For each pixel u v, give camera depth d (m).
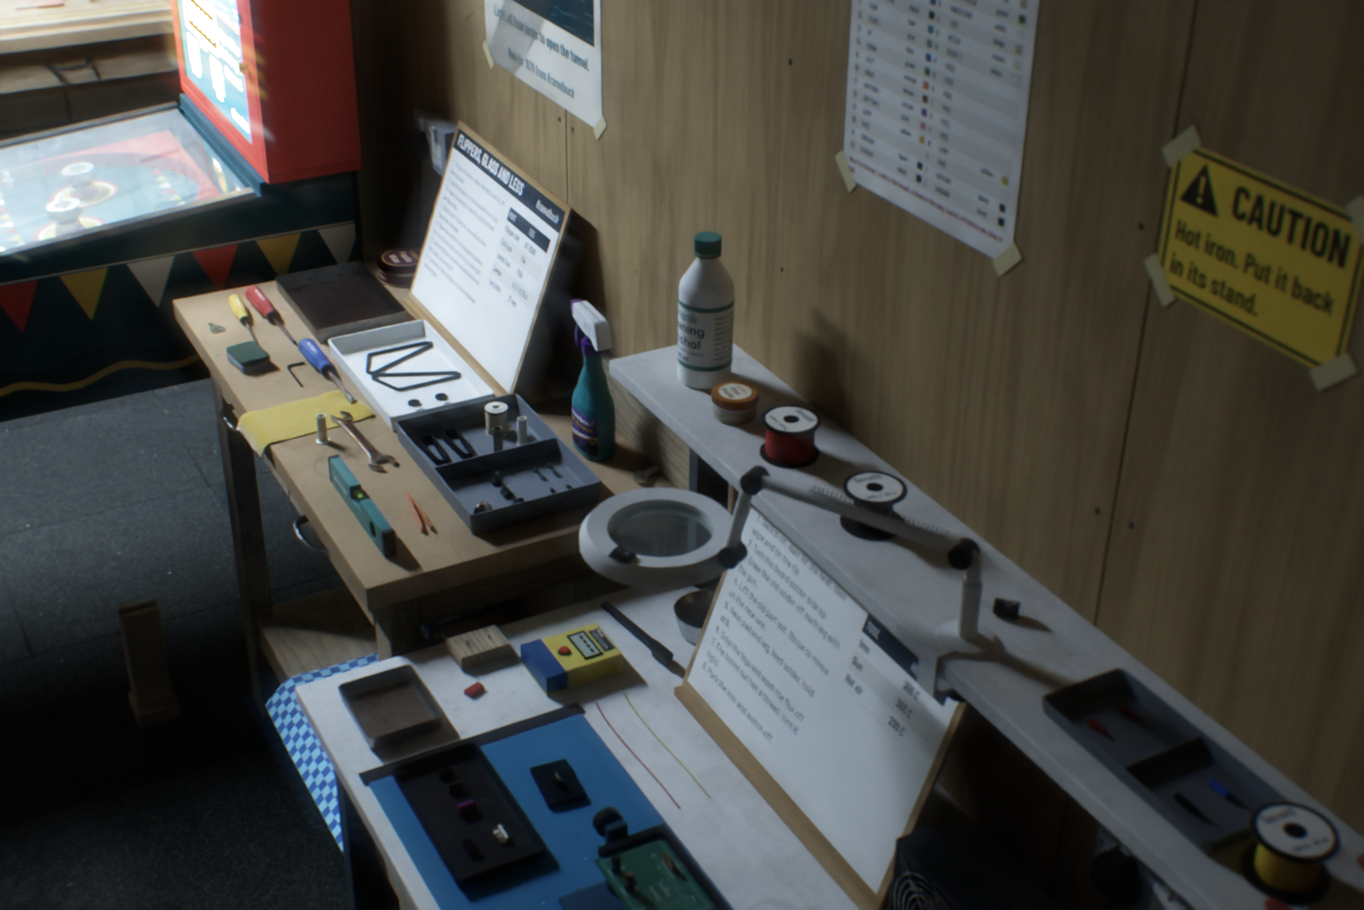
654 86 2.274
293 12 2.915
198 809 3.101
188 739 3.272
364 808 1.971
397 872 1.885
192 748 3.249
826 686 1.928
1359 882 1.386
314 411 2.630
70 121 4.987
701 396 2.102
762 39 2.004
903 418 1.917
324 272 3.040
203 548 3.851
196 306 2.958
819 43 1.898
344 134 3.056
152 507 4.000
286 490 2.694
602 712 2.130
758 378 2.146
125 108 5.047
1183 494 1.536
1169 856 1.409
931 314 1.823
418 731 2.078
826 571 1.802
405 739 2.079
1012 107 1.626
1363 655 1.389
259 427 2.578
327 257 3.166
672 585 1.770
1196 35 1.400
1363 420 1.335
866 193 1.882
